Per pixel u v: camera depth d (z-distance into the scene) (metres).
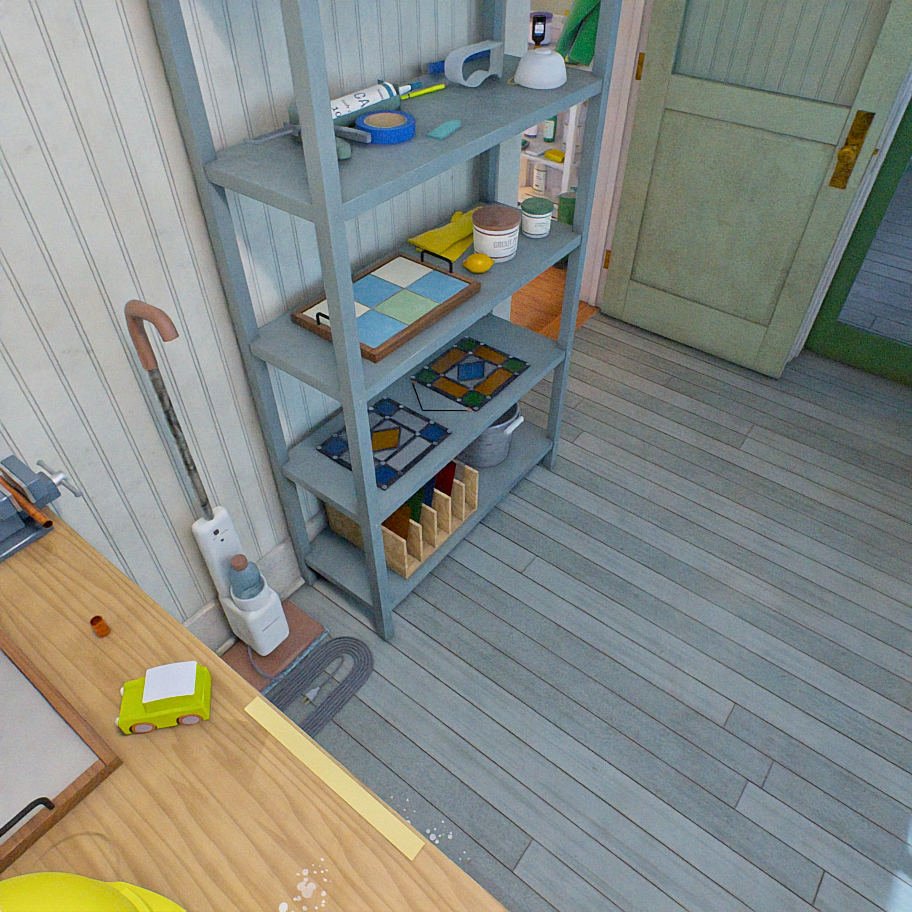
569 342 2.082
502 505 2.339
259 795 0.847
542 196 3.838
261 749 0.888
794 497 2.364
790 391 2.780
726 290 2.743
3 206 1.038
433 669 1.903
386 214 1.732
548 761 1.722
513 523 2.282
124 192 1.176
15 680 0.945
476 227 1.682
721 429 2.615
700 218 2.645
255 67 1.269
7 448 1.208
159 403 1.317
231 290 1.385
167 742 0.895
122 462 1.417
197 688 0.885
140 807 0.837
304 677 1.887
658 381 2.828
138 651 0.989
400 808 1.643
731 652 1.939
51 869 0.789
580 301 3.265
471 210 1.908
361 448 1.427
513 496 2.369
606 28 1.499
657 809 1.640
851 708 1.823
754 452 2.524
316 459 1.759
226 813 0.832
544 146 3.497
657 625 2.002
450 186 1.890
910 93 2.211
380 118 1.326
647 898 1.509
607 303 3.134
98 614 1.034
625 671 1.898
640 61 2.502
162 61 1.132
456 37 1.656
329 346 1.463
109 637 1.006
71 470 1.330
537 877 1.538
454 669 1.903
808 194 2.362
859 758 1.726
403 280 1.618
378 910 0.760
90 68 1.051
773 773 1.700
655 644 1.957
